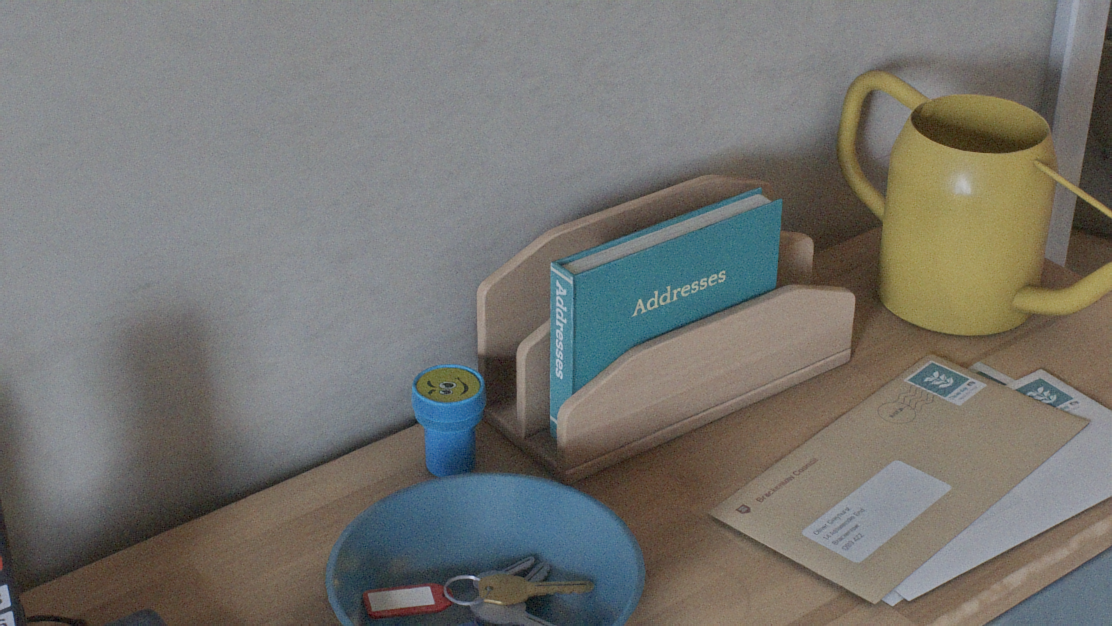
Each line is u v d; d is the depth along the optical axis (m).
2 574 0.800
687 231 1.028
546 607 0.927
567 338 1.003
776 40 1.172
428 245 1.059
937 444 1.056
